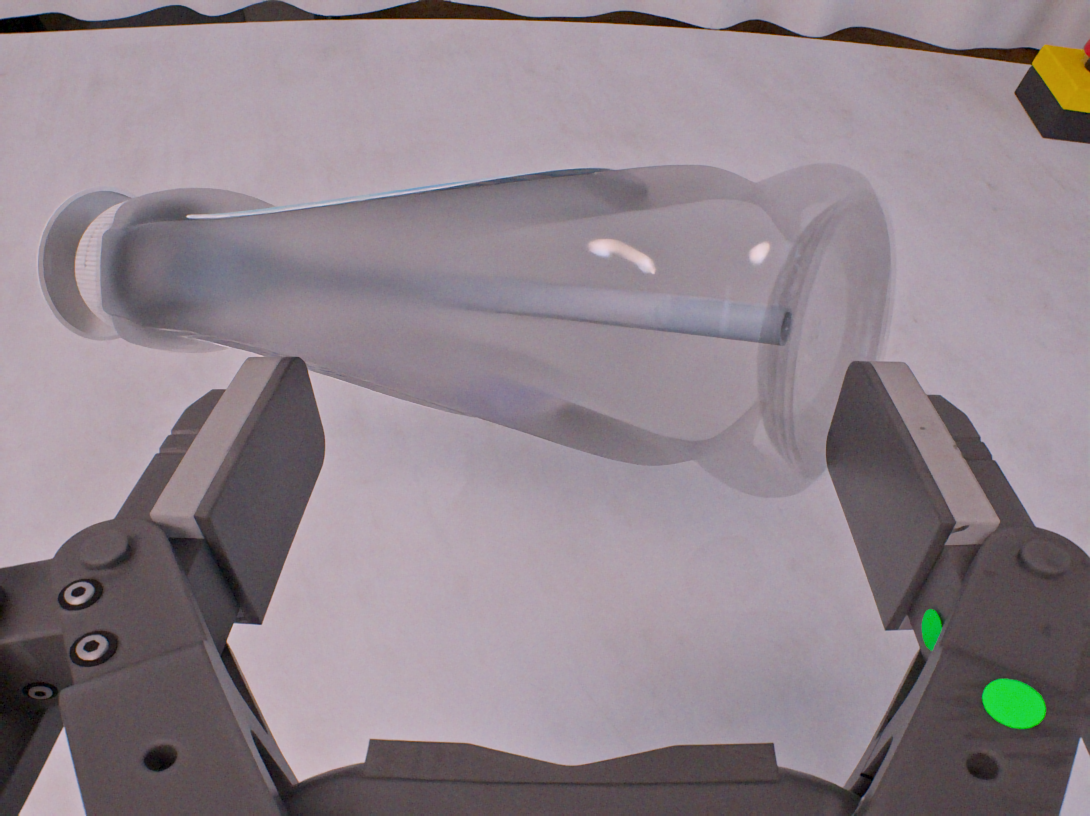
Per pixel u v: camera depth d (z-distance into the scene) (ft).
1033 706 0.177
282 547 0.335
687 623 1.135
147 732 0.173
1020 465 1.307
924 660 0.278
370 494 1.217
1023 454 1.319
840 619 1.148
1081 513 1.262
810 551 1.204
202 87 1.749
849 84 1.882
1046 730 0.172
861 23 2.046
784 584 1.174
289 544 0.344
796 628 1.138
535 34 1.915
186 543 0.269
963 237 1.602
